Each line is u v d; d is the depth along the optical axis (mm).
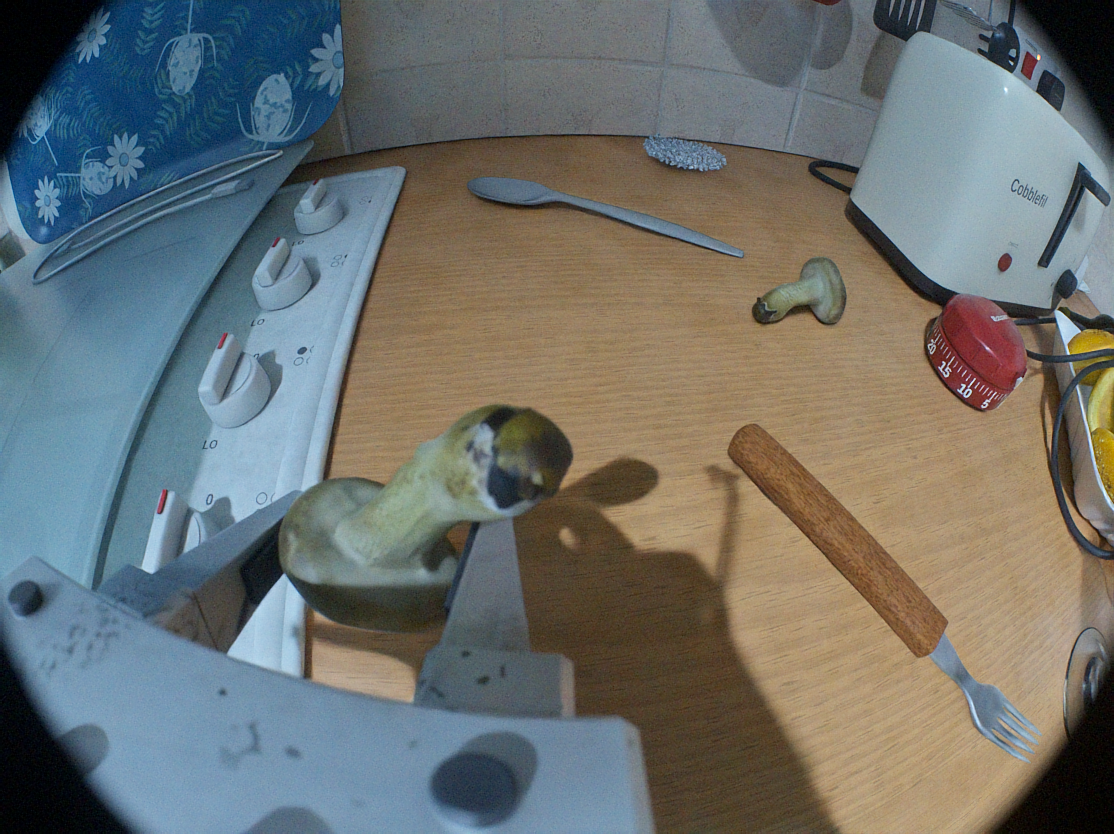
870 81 342
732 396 202
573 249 270
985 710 99
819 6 283
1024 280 231
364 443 181
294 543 70
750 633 137
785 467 159
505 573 71
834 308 223
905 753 100
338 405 193
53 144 205
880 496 170
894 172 255
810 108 377
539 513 166
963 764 89
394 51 309
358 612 70
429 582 81
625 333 225
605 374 208
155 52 204
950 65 166
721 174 361
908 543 155
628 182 335
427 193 318
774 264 273
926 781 90
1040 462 178
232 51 236
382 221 279
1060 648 106
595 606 145
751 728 116
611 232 284
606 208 286
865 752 104
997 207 187
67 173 237
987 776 80
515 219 292
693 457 182
